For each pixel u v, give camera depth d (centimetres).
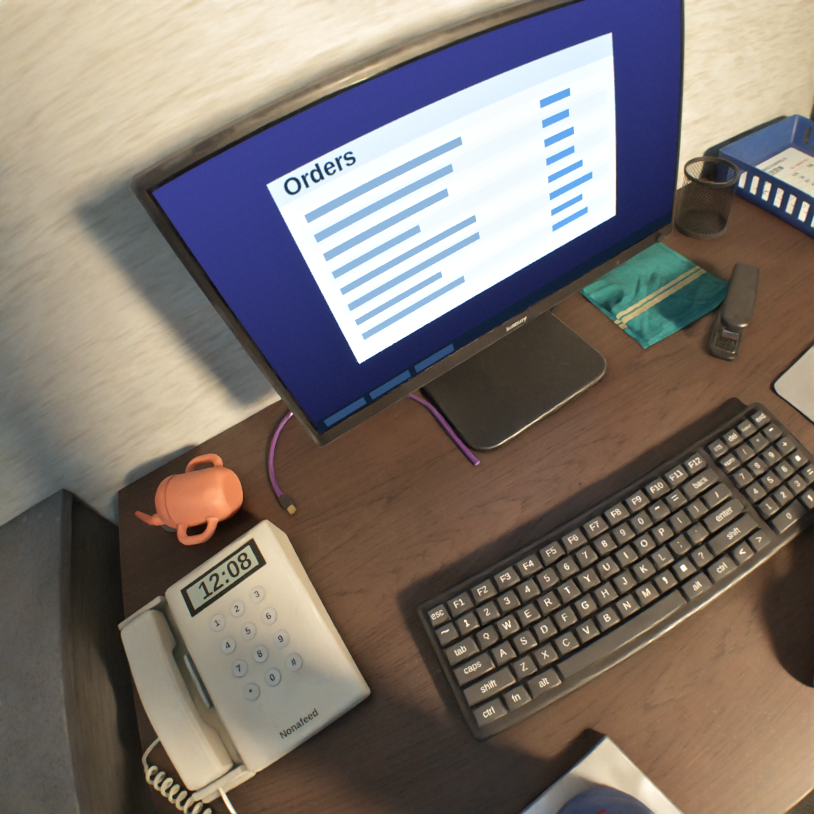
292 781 37.0
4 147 32.9
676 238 66.8
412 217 35.9
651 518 42.3
